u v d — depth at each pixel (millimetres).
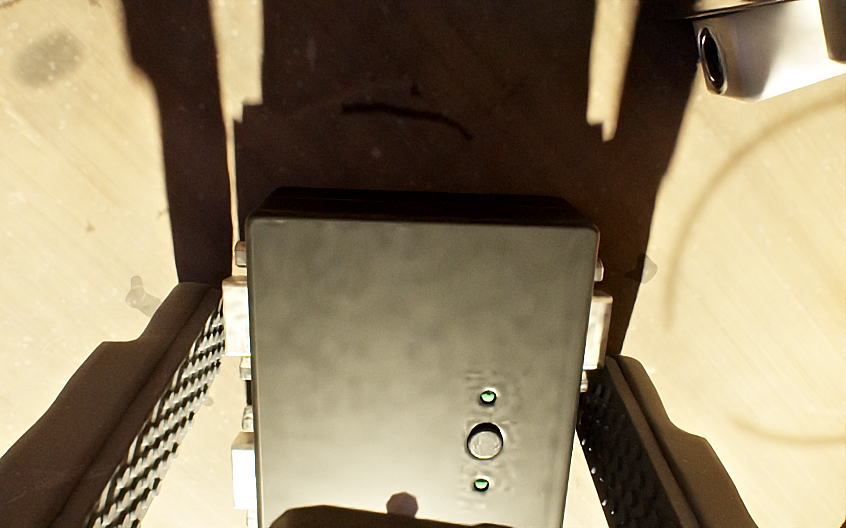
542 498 128
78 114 127
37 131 128
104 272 137
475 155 132
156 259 137
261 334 116
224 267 138
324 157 131
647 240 139
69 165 130
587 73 128
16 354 142
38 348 142
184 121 128
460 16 124
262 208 111
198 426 149
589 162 134
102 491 78
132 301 139
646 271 141
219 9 122
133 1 121
